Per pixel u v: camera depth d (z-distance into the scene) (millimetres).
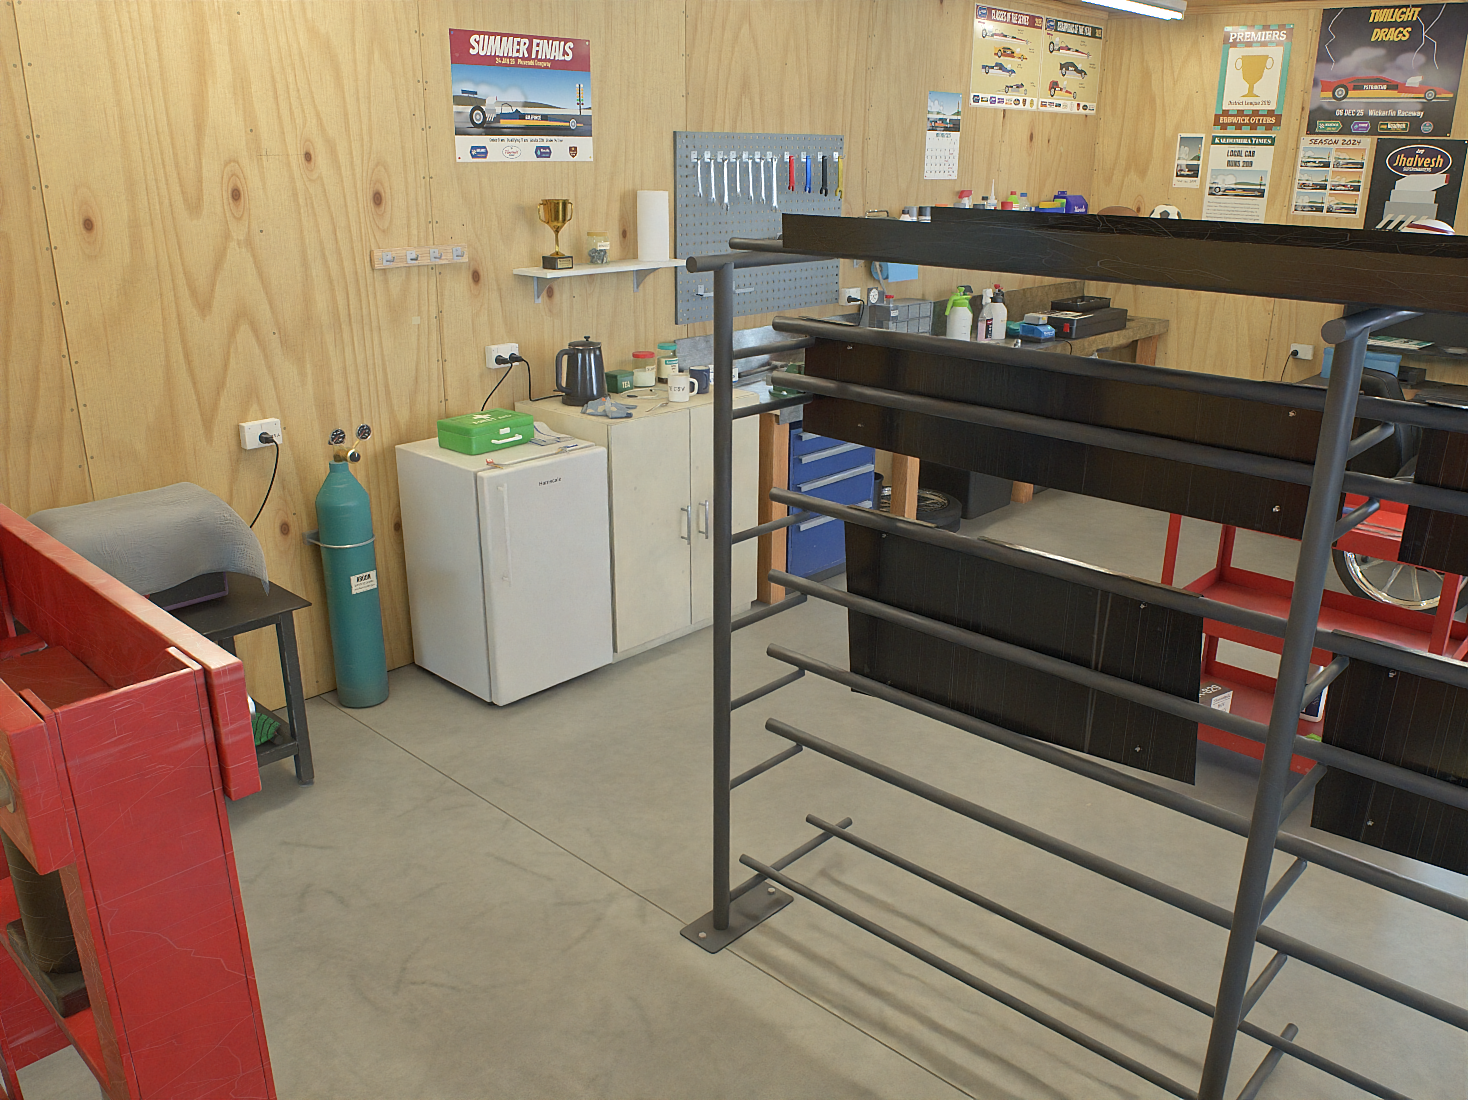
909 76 5573
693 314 4861
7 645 923
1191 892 2971
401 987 2613
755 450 4539
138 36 3098
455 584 3859
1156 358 7105
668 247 4484
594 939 2785
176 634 732
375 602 3850
